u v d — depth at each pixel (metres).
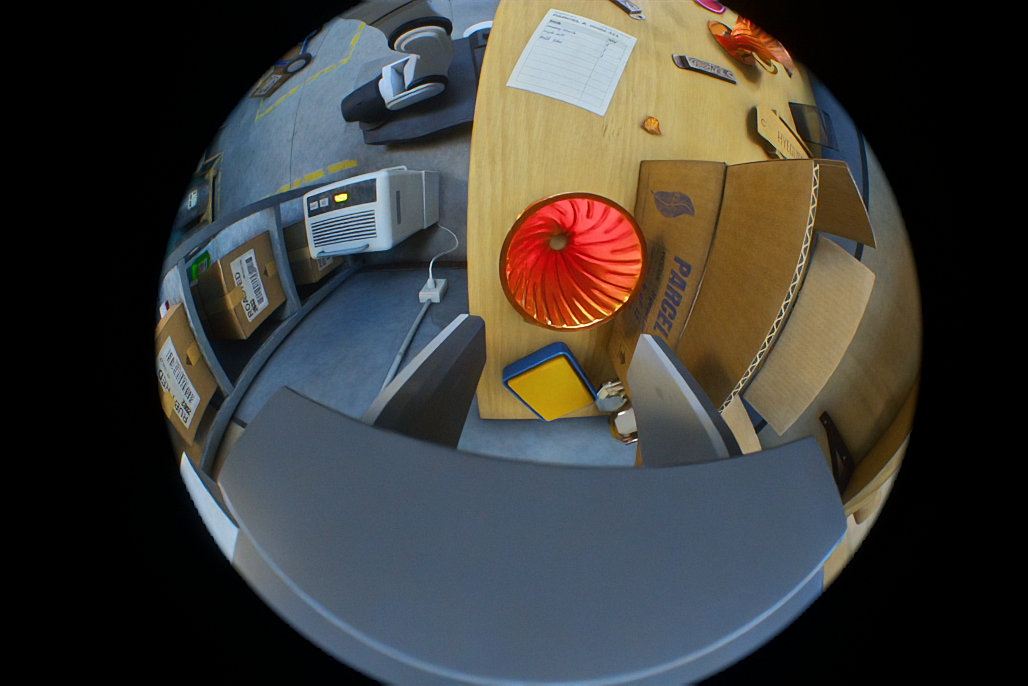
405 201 0.567
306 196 0.373
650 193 0.188
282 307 0.524
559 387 0.328
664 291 0.192
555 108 0.154
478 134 0.165
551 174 0.198
